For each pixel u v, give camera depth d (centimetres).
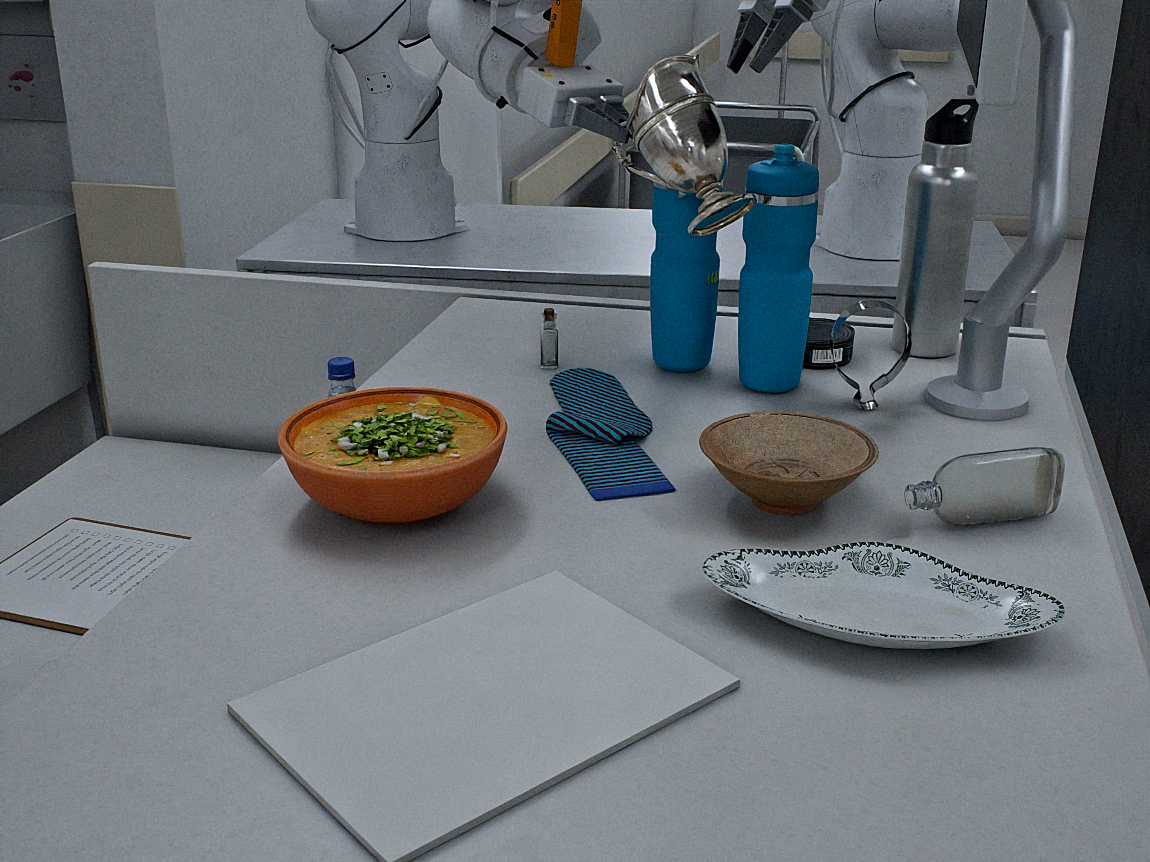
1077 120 594.8
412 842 69.4
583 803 73.4
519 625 90.0
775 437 113.3
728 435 111.9
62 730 79.8
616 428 120.3
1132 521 29.3
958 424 125.6
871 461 104.4
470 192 288.3
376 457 103.7
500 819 72.1
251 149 253.8
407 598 94.7
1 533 158.7
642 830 71.2
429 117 185.4
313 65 277.4
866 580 95.1
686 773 75.9
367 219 190.7
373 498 99.8
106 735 79.3
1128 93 34.8
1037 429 124.4
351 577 97.6
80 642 89.2
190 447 183.3
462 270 176.1
